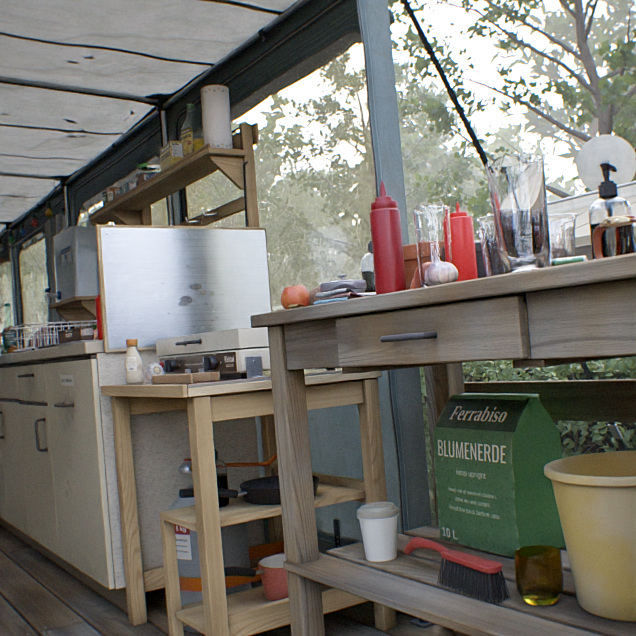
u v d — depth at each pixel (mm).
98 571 2436
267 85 2829
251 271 2671
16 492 3337
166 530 2068
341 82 30616
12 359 3185
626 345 1005
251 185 2742
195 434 1869
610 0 37657
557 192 15945
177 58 2956
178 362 2289
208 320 2572
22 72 3055
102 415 2380
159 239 2497
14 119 3527
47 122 3616
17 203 5257
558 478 1231
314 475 2396
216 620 1859
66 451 2653
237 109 3025
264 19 2673
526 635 1175
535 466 1625
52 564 3120
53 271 4914
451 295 1229
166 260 2506
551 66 40739
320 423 2628
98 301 2726
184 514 2030
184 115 3371
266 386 1972
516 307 1138
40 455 2952
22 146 3920
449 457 1765
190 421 1889
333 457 2584
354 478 2482
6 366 3357
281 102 37136
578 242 5553
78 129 3744
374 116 2155
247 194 2731
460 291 1212
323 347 1583
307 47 2571
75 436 2554
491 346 1181
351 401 2129
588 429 4616
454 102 2335
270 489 2057
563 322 1088
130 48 2844
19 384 3174
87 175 4486
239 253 2651
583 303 1058
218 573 1870
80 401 2487
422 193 26908
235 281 2636
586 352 1058
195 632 2220
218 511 1882
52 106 3431
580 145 40918
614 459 1396
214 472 1883
